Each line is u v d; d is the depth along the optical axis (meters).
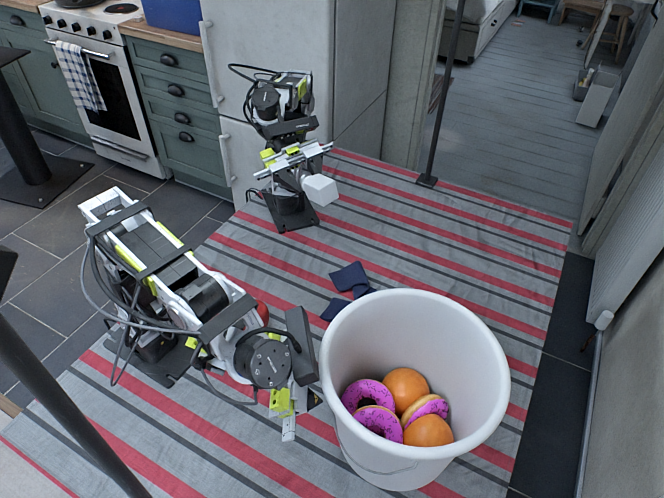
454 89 3.607
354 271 1.191
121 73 2.175
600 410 1.584
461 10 1.123
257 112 1.014
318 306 1.128
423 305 0.815
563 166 2.861
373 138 2.283
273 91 0.998
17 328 1.908
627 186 1.981
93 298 2.034
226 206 2.512
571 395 1.739
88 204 0.676
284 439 0.655
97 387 0.960
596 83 3.281
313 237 1.306
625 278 1.622
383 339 0.879
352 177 1.518
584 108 3.186
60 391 0.357
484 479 0.843
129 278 0.778
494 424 0.636
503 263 1.246
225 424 0.910
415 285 1.183
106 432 0.892
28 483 1.472
